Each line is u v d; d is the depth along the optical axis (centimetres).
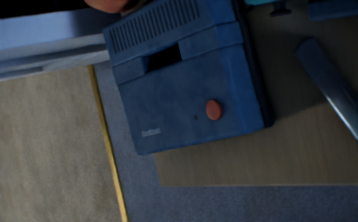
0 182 281.8
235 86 73.0
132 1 86.5
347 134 69.0
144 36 82.5
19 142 260.8
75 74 219.3
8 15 191.6
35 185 257.8
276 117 75.9
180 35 77.4
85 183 228.7
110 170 215.0
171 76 80.1
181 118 80.3
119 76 88.4
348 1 62.1
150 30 81.4
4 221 286.6
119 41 86.8
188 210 188.0
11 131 264.2
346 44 66.9
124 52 86.4
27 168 260.1
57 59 146.2
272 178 78.4
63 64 174.7
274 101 75.7
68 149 232.9
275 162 77.5
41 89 238.9
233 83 72.9
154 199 199.6
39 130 246.3
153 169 196.9
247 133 73.3
